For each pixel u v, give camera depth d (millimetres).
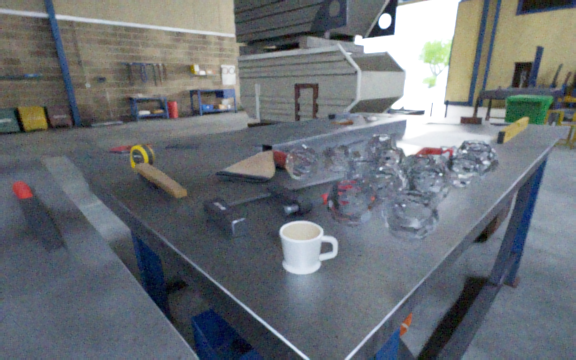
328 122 1875
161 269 1384
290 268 409
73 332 314
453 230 514
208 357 1145
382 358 462
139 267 1366
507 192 686
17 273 414
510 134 1258
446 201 637
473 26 12119
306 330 312
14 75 7544
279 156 846
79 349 294
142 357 284
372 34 4170
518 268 1743
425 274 399
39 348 296
